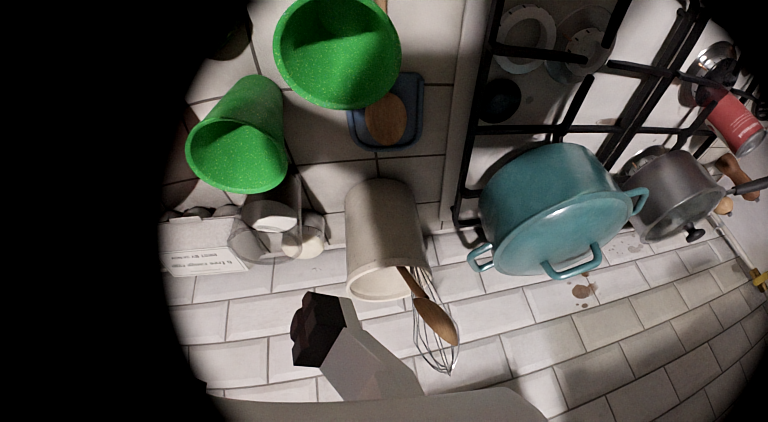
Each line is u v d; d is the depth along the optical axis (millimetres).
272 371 378
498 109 348
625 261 623
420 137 366
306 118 302
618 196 342
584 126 404
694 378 481
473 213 545
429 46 279
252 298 433
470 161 426
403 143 365
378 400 55
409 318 466
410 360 429
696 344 527
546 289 543
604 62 339
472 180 464
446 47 284
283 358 391
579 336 502
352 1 218
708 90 394
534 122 397
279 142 216
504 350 466
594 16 284
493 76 321
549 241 356
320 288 468
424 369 424
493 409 71
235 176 234
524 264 399
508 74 323
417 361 430
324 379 389
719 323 567
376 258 334
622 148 463
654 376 475
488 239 411
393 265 331
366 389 68
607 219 356
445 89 325
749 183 468
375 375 68
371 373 75
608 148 458
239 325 402
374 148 354
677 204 435
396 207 387
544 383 441
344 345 78
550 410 419
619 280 587
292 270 474
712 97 410
